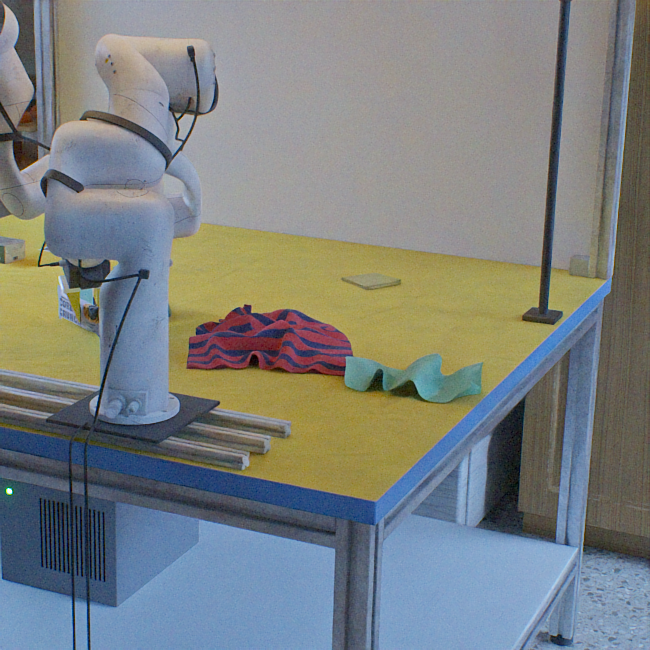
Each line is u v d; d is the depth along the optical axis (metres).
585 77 2.920
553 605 2.970
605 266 2.958
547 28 2.926
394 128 3.109
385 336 2.550
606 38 2.884
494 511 3.869
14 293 2.745
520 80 2.974
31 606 2.796
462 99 3.033
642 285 3.393
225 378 2.310
